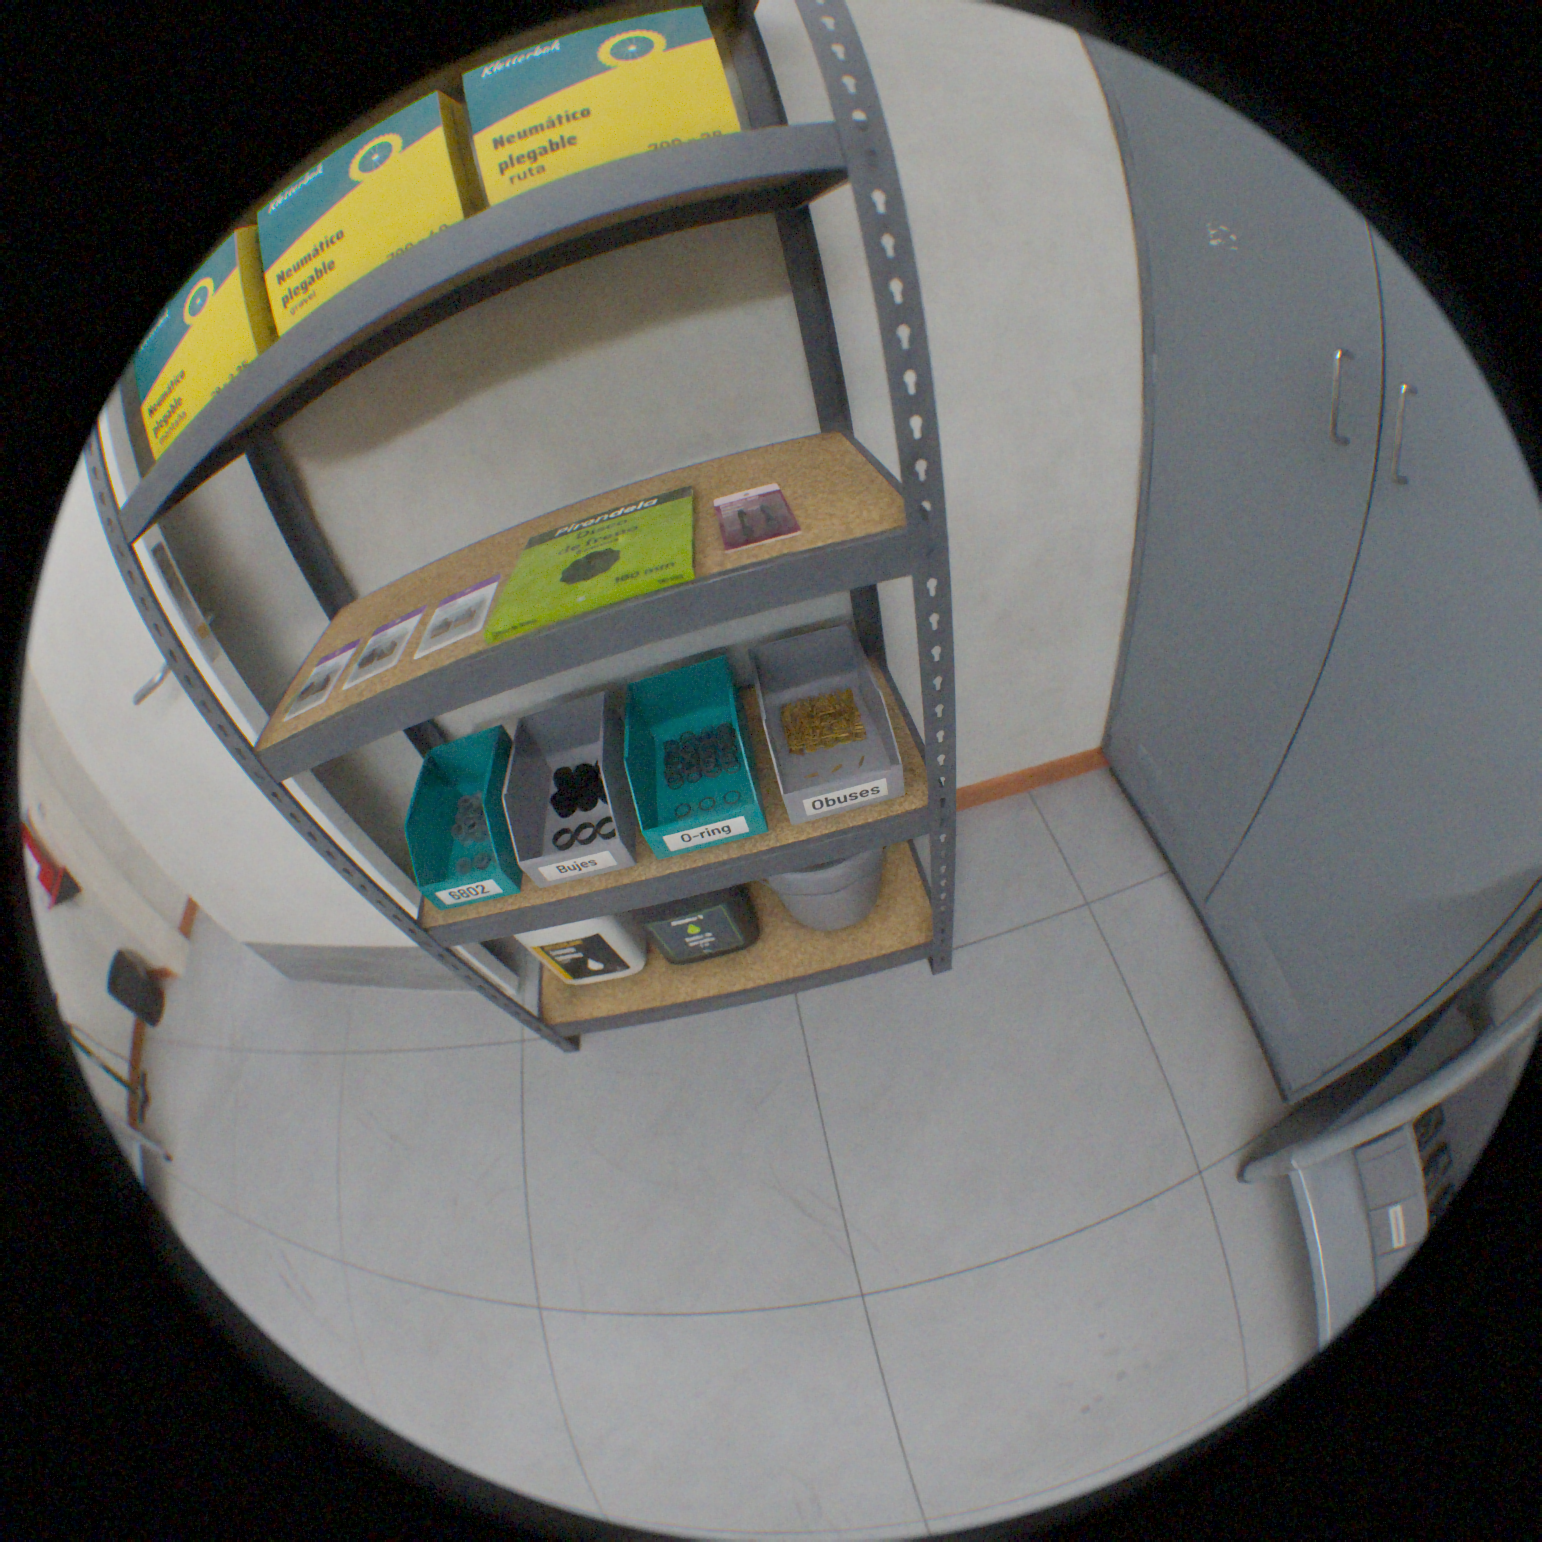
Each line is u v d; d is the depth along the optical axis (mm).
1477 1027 479
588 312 577
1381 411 321
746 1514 352
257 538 625
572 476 731
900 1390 576
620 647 523
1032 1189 802
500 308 540
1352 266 224
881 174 273
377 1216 843
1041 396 749
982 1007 1056
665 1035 1128
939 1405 538
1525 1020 150
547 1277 779
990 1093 941
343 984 1283
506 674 516
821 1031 1086
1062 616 1049
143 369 182
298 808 559
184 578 598
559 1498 321
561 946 981
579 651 517
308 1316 562
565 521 686
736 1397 595
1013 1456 406
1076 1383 503
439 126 188
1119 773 1251
